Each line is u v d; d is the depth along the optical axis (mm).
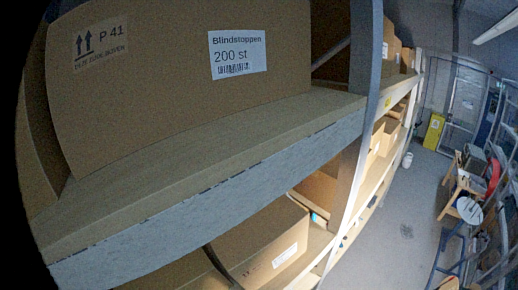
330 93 386
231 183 170
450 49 2645
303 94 378
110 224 76
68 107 72
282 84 335
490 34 963
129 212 91
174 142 188
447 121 3078
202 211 151
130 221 92
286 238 423
